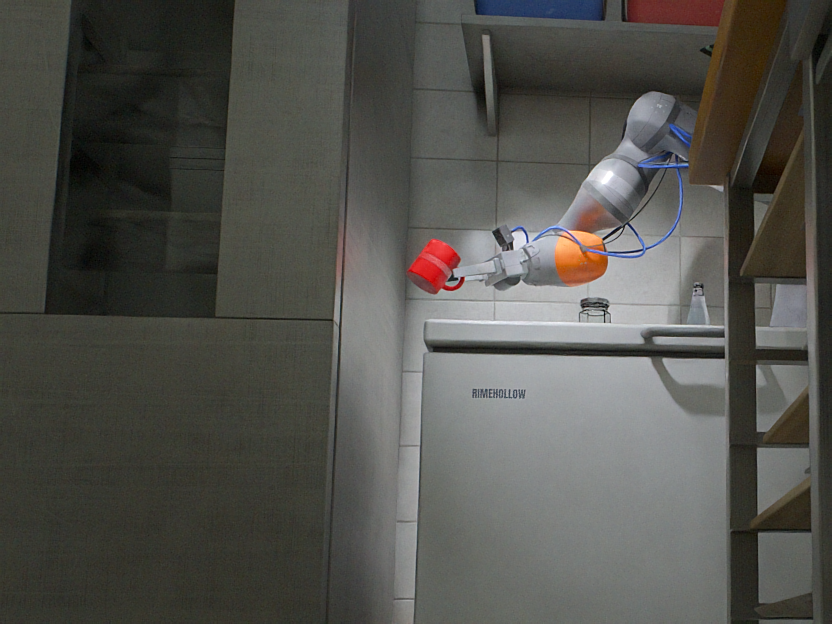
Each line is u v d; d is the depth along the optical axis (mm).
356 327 2636
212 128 2825
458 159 3489
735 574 1753
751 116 1636
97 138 2876
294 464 2350
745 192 1851
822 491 1132
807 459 2736
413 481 3324
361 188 2673
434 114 3503
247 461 2341
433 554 2615
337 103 2478
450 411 2670
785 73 1488
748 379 1803
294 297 2403
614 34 3238
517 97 3538
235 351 2373
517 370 2700
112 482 2308
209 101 2689
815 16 1116
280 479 2342
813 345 1166
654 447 2704
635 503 2679
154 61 3324
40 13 2444
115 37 3249
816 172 1184
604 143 3542
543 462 2673
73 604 2265
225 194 2423
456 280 2863
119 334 2355
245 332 2382
